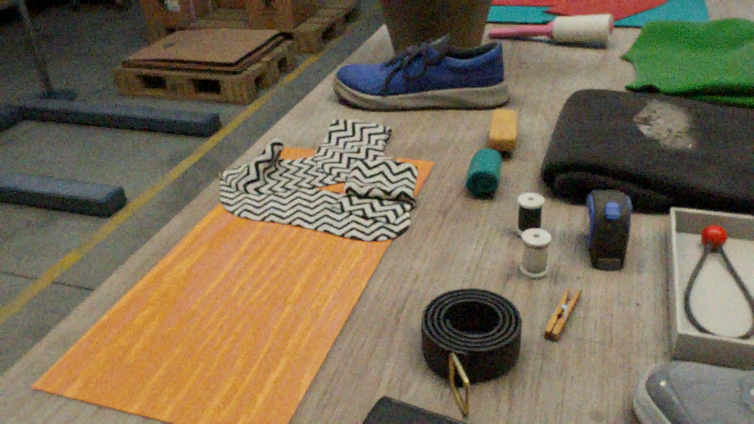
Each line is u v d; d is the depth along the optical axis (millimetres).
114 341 628
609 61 1190
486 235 744
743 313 607
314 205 813
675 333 566
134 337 631
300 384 567
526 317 624
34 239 2429
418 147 942
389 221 767
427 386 559
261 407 548
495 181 796
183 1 4171
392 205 796
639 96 920
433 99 1044
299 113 1073
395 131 992
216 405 553
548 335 595
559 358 577
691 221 712
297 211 804
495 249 720
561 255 704
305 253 733
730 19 1164
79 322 657
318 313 645
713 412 464
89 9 5357
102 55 4286
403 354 592
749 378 479
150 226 2458
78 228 2477
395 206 794
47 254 2339
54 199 2562
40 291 2155
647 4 1444
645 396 490
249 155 953
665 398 480
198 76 3425
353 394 556
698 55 1149
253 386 568
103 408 559
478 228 757
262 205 821
